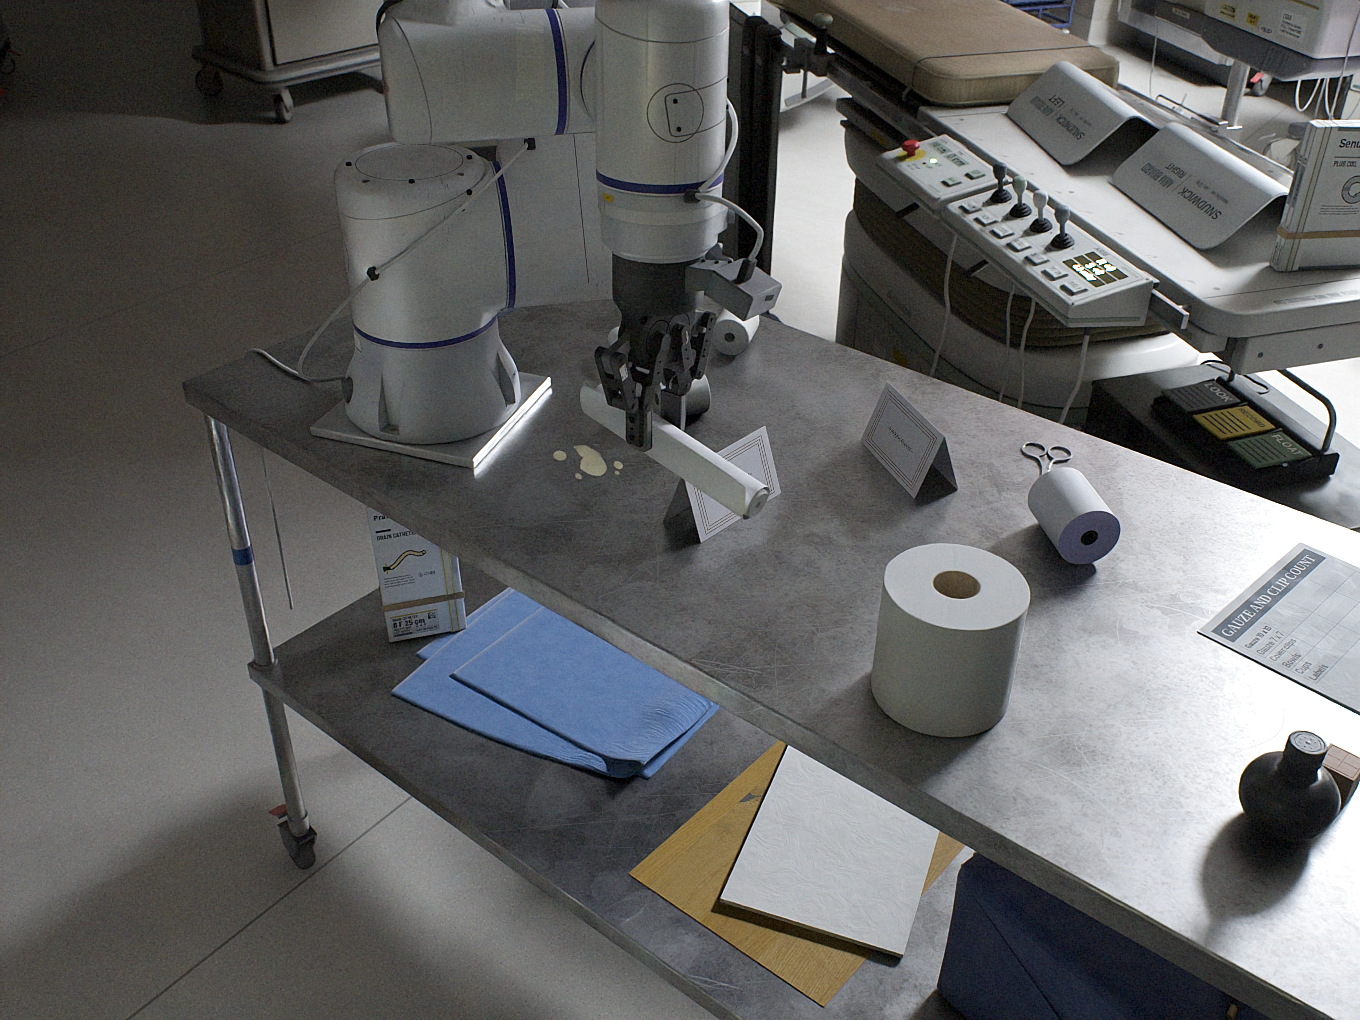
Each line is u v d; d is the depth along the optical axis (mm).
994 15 3173
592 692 1803
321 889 2058
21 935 1978
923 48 2917
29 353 3520
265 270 3981
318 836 2147
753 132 3505
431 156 1408
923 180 2478
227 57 5142
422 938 1985
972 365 2750
